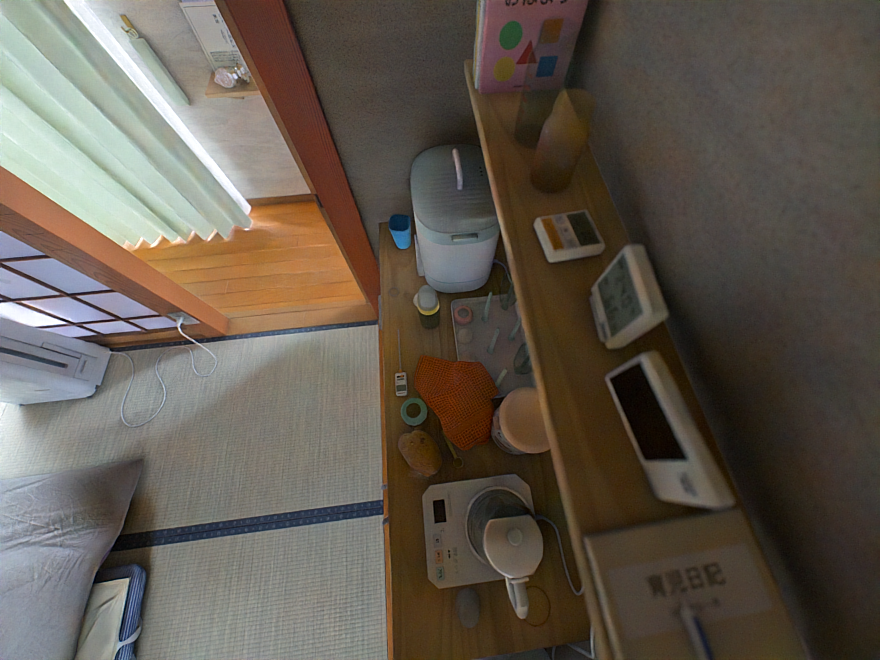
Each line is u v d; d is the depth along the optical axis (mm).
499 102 551
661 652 253
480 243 764
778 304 273
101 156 1541
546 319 384
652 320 291
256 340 1788
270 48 650
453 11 643
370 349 1772
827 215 233
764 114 268
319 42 663
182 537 1409
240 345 1776
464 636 654
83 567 1237
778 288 271
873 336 216
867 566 232
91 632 1212
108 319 1588
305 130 809
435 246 768
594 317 382
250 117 1671
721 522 289
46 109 1332
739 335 311
